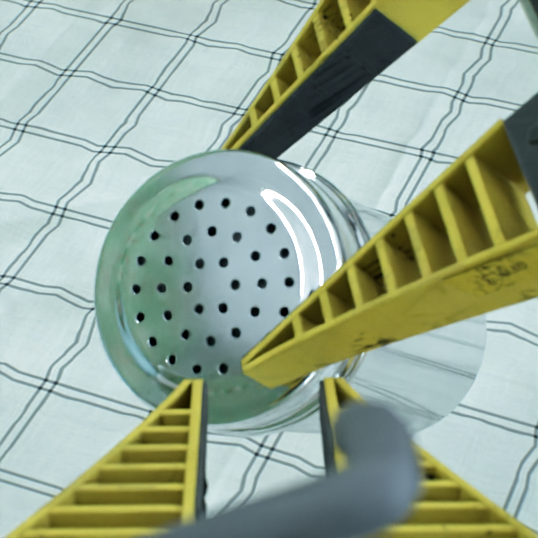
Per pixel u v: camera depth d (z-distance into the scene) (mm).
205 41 805
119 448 300
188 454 297
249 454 602
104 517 274
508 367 628
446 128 742
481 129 740
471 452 597
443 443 601
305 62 390
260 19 816
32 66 797
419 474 110
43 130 757
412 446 112
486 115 747
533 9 311
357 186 714
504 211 307
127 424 617
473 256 300
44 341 652
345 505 107
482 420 608
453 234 309
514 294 307
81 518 274
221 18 819
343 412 127
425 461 293
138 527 275
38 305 668
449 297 312
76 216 710
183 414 317
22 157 743
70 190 723
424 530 266
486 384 622
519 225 308
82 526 275
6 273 684
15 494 592
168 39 808
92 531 266
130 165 734
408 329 325
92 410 623
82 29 818
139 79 784
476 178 311
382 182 716
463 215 316
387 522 108
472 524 268
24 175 733
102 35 813
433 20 376
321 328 331
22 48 809
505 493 582
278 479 592
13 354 648
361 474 108
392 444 110
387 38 377
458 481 284
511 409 612
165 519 275
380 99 761
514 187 322
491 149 315
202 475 293
